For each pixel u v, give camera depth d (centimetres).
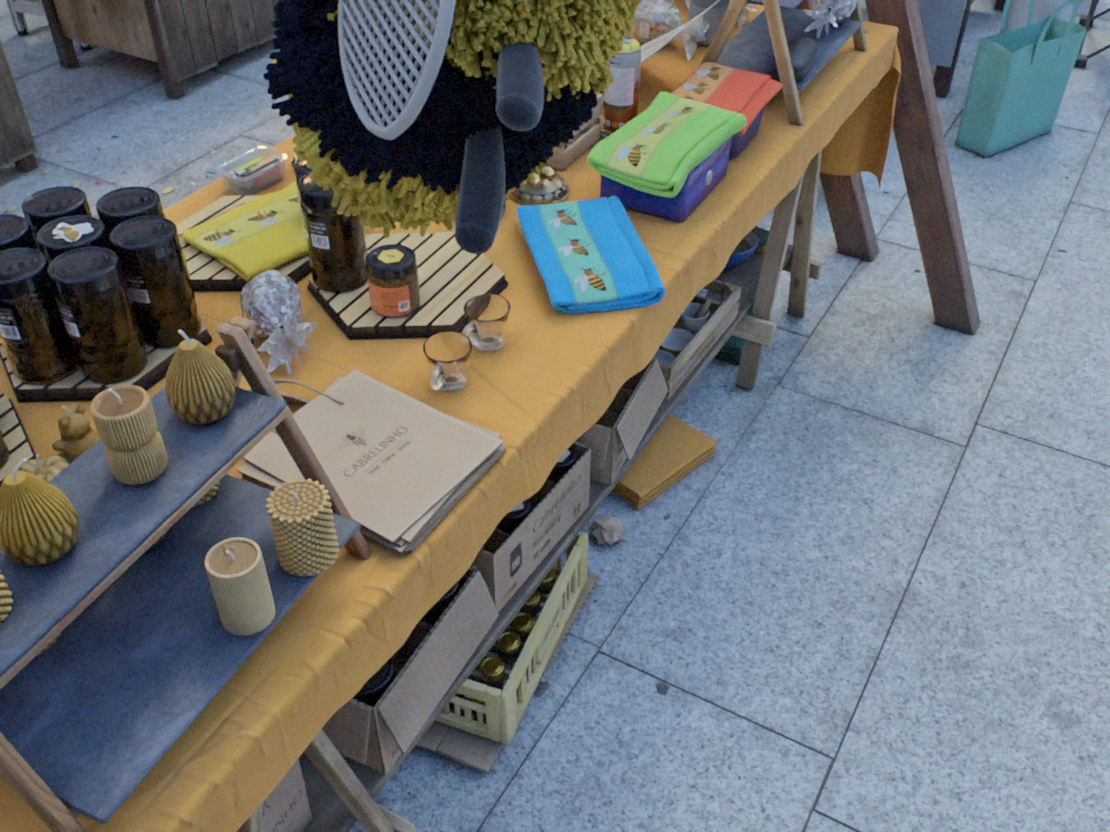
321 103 60.3
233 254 158.5
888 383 265.9
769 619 208.8
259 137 368.8
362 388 136.7
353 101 53.5
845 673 199.1
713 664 200.5
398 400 135.0
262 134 370.6
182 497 96.1
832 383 265.8
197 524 113.0
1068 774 183.3
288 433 110.2
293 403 138.7
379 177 62.8
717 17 228.1
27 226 138.1
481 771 183.3
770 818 176.9
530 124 51.8
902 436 250.4
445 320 149.5
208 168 351.4
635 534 226.2
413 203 64.5
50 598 87.1
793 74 198.4
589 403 148.6
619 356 152.8
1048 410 257.9
